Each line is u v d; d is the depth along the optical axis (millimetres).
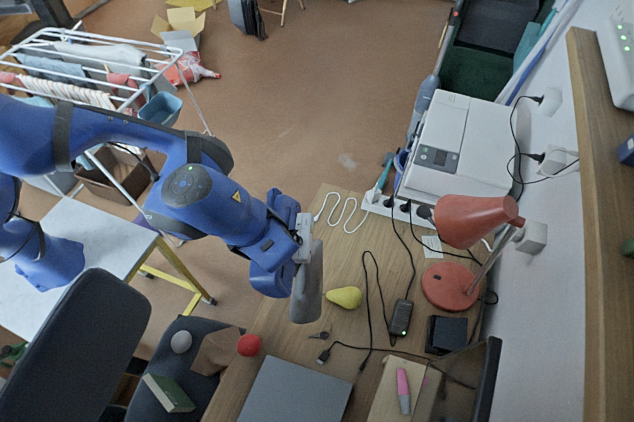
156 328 1637
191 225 490
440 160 1069
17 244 772
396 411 745
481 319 947
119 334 914
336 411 794
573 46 448
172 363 1095
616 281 250
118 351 921
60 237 1052
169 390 932
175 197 434
